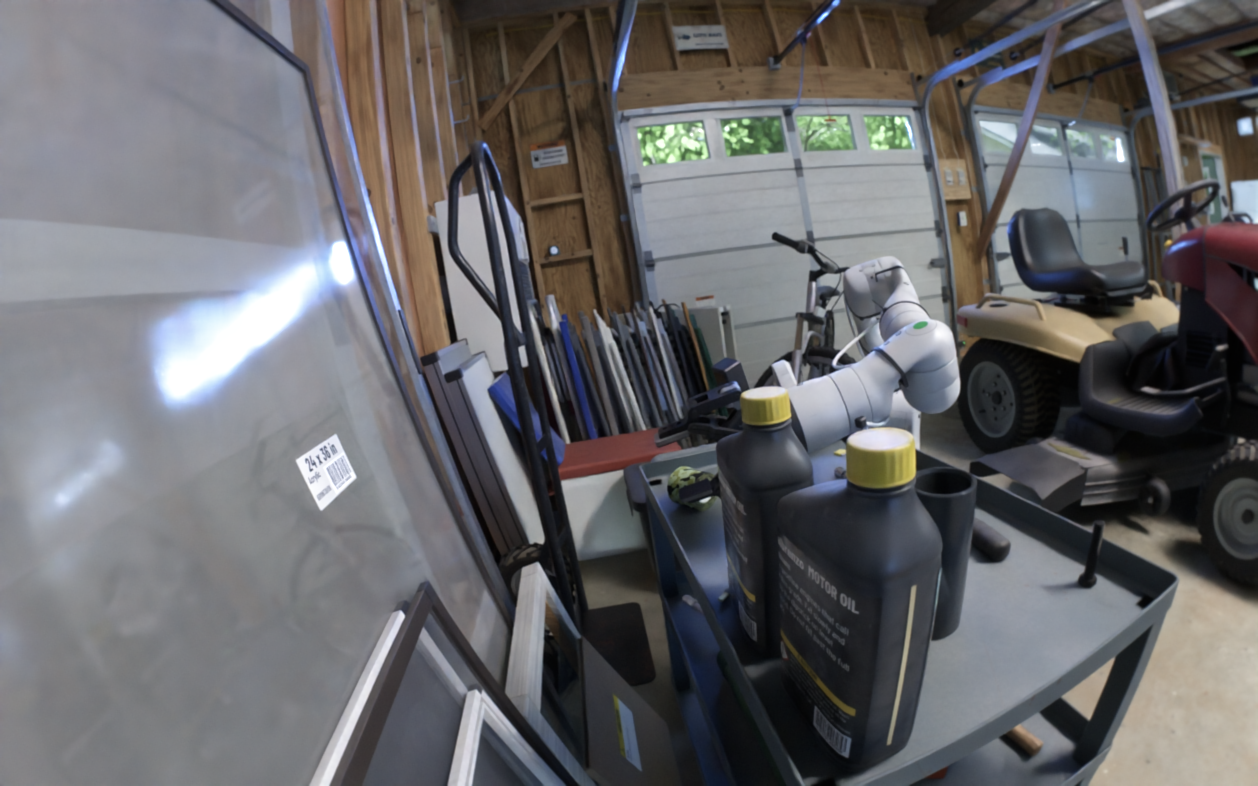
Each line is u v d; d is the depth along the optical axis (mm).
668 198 3400
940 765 234
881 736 245
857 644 238
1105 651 244
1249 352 728
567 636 945
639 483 1599
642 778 722
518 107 3381
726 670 618
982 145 3464
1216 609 644
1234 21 1743
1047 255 1840
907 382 508
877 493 235
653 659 1258
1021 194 3547
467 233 1890
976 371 1967
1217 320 899
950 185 3556
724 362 619
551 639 1098
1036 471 1303
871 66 3380
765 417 368
